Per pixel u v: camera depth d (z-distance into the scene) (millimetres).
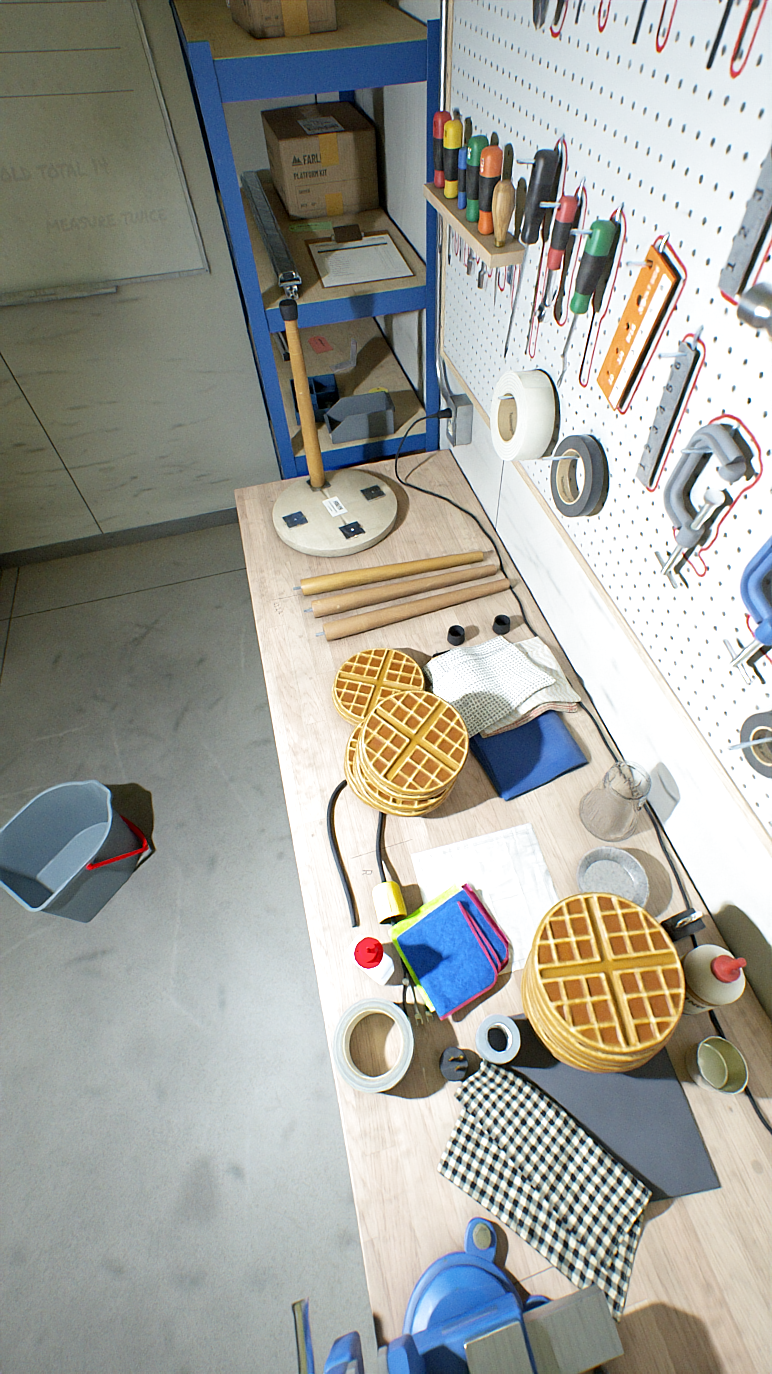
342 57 1067
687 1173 723
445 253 1261
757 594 598
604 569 927
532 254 914
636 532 818
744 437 594
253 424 2519
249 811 1986
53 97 1658
